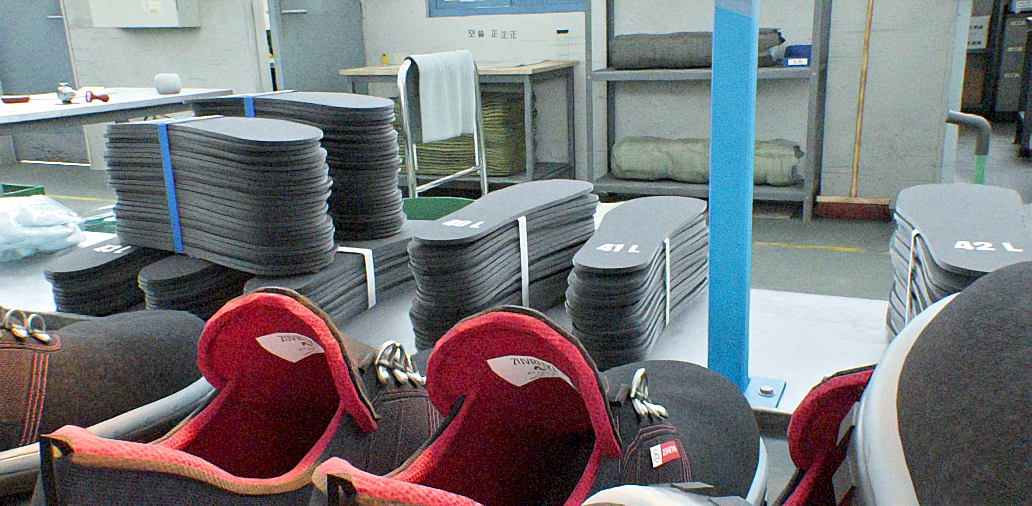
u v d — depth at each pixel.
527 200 0.823
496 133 4.635
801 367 0.680
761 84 4.598
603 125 4.990
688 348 0.724
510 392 0.391
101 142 6.565
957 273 0.543
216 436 0.417
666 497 0.252
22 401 0.524
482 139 3.137
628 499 0.259
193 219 0.839
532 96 4.885
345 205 0.885
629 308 0.676
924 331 0.249
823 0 4.064
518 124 4.722
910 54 4.301
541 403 0.411
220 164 0.780
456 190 5.403
